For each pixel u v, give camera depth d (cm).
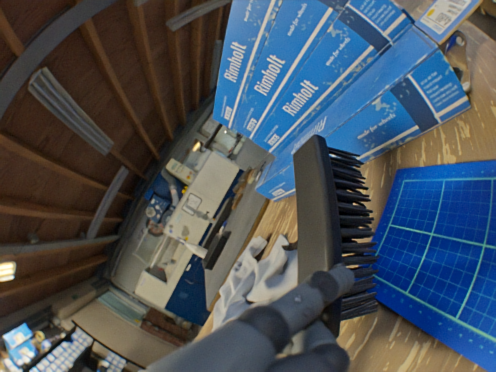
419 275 7.8
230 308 27.8
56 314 132.4
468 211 5.5
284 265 26.3
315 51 20.7
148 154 383.0
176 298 254.9
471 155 6.0
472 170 5.7
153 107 292.8
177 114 410.7
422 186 10.9
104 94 161.7
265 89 33.4
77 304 188.0
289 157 34.3
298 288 6.7
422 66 7.5
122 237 392.1
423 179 11.0
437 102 8.7
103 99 165.1
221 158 312.2
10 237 75.5
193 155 345.2
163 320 343.3
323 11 14.1
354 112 16.6
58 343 69.6
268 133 47.2
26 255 93.7
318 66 22.8
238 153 502.8
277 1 15.5
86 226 248.7
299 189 14.9
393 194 14.4
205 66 373.8
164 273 298.8
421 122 11.6
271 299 25.0
